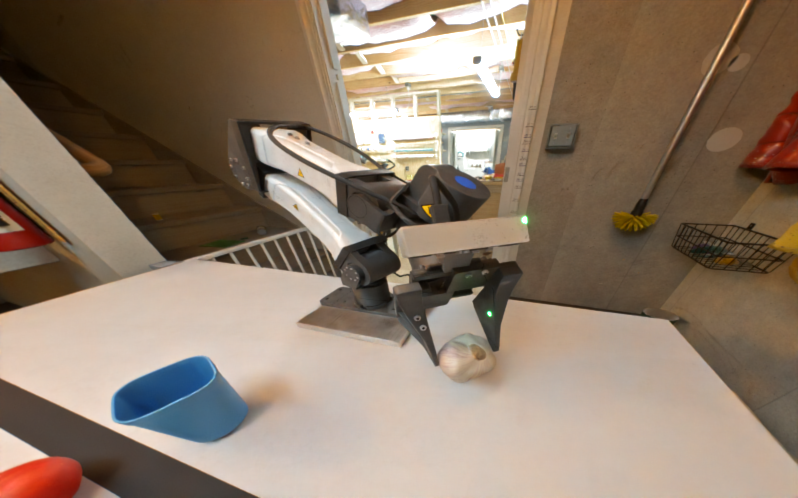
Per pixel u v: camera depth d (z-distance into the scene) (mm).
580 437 241
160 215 1440
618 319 421
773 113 780
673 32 740
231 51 1150
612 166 990
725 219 987
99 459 229
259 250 1534
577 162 1016
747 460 221
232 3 1030
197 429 220
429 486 206
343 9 1573
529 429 249
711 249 922
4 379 318
